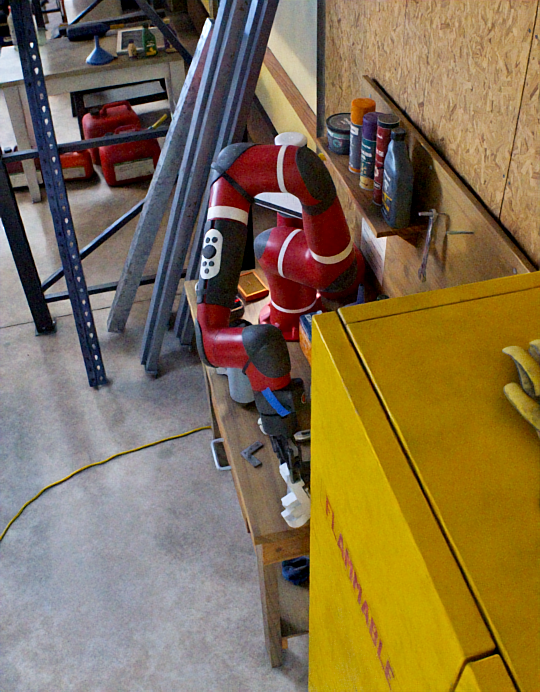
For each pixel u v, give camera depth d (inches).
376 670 44.07
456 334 41.00
